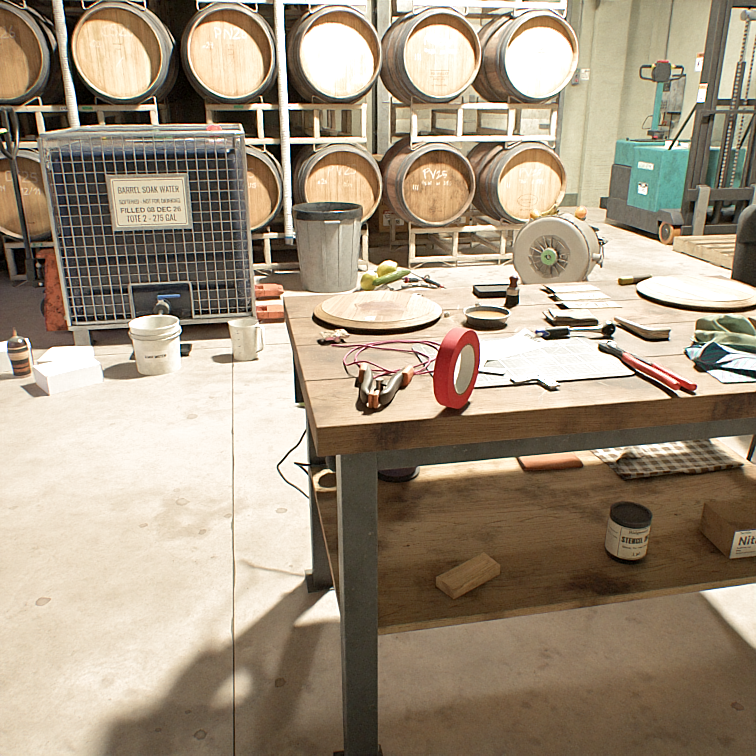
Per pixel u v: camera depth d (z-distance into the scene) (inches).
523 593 52.83
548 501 64.90
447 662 66.59
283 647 68.44
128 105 188.22
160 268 148.79
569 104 328.86
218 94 188.25
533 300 66.99
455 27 195.20
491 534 60.01
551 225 182.79
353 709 51.79
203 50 185.68
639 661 66.59
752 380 47.66
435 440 43.03
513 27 196.94
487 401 44.72
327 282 191.50
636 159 270.17
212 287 152.48
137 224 143.93
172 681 64.40
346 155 202.22
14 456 105.08
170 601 74.72
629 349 53.91
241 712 61.14
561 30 200.72
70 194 139.94
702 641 69.01
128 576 78.63
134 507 91.96
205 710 61.33
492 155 216.37
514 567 55.77
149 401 124.20
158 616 72.54
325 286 191.94
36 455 105.38
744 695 62.68
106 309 149.76
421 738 58.62
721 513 57.86
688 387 45.99
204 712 61.13
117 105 187.74
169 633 70.22
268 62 189.74
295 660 66.85
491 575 54.34
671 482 68.04
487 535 59.87
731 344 51.55
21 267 223.70
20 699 62.37
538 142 214.05
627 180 277.56
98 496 94.50
